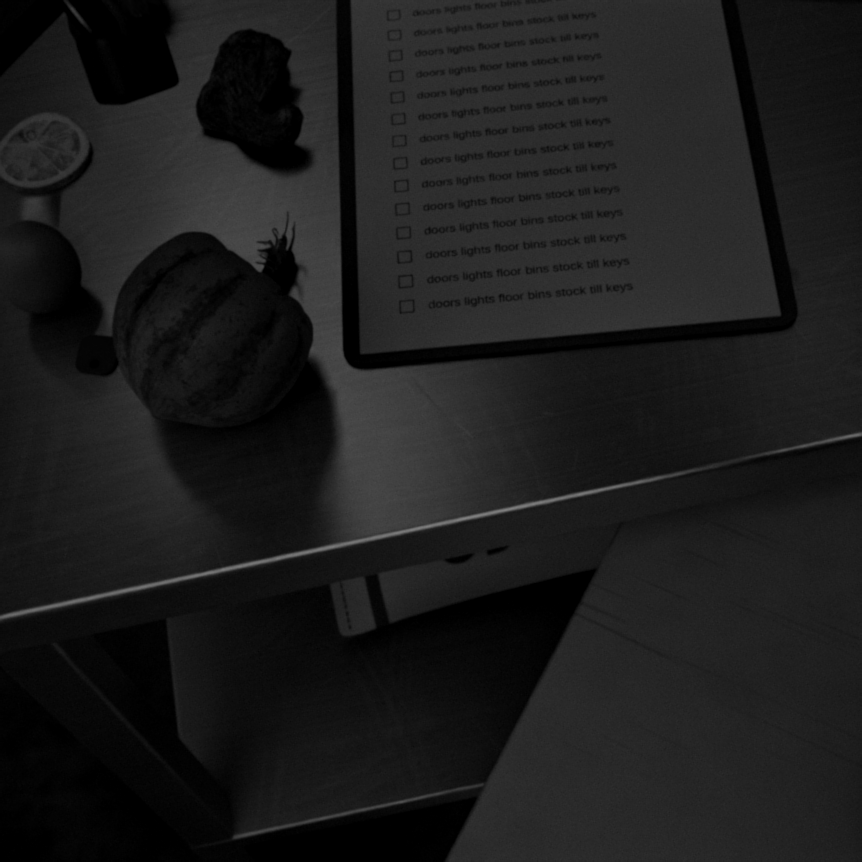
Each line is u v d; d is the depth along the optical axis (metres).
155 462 0.720
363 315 0.744
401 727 1.264
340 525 0.694
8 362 0.757
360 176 0.787
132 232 0.790
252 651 1.312
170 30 0.858
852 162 0.764
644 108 0.789
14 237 0.723
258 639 1.316
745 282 0.730
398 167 0.787
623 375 0.717
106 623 0.712
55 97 0.842
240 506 0.704
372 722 1.269
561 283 0.741
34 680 0.861
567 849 0.717
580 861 0.713
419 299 0.745
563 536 1.266
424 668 1.288
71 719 0.927
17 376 0.753
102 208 0.800
